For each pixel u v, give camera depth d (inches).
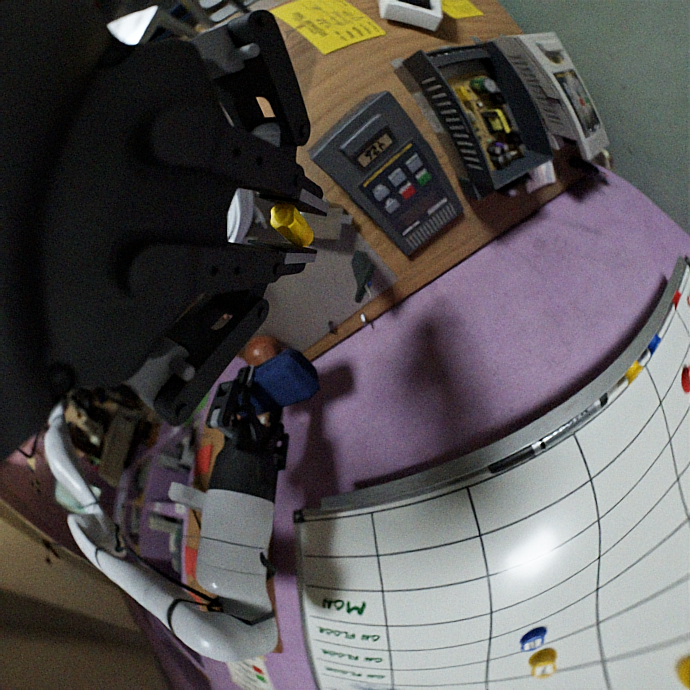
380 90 7.21
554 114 4.43
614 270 6.37
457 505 7.44
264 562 5.75
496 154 7.69
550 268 9.77
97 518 6.39
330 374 18.25
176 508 24.53
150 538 33.43
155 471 46.85
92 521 5.76
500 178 7.66
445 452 9.59
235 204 8.86
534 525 4.84
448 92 5.03
